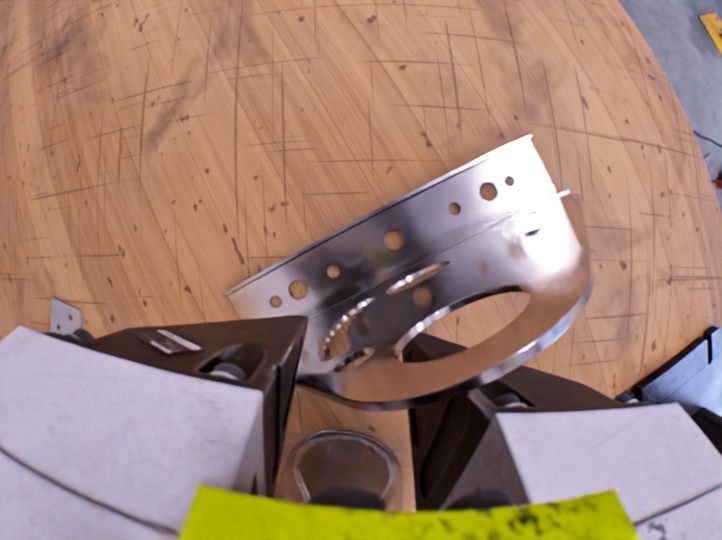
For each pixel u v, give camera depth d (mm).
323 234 193
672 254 180
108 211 200
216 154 192
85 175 199
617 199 179
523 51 174
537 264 74
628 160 176
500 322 192
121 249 202
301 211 193
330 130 187
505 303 191
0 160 203
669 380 178
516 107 178
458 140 183
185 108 190
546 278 63
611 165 177
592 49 169
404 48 179
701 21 836
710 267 177
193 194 195
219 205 195
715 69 868
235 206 194
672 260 180
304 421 206
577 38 169
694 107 915
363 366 71
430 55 178
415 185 187
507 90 178
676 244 179
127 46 187
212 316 202
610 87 171
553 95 176
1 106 198
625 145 175
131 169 196
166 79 188
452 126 182
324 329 139
